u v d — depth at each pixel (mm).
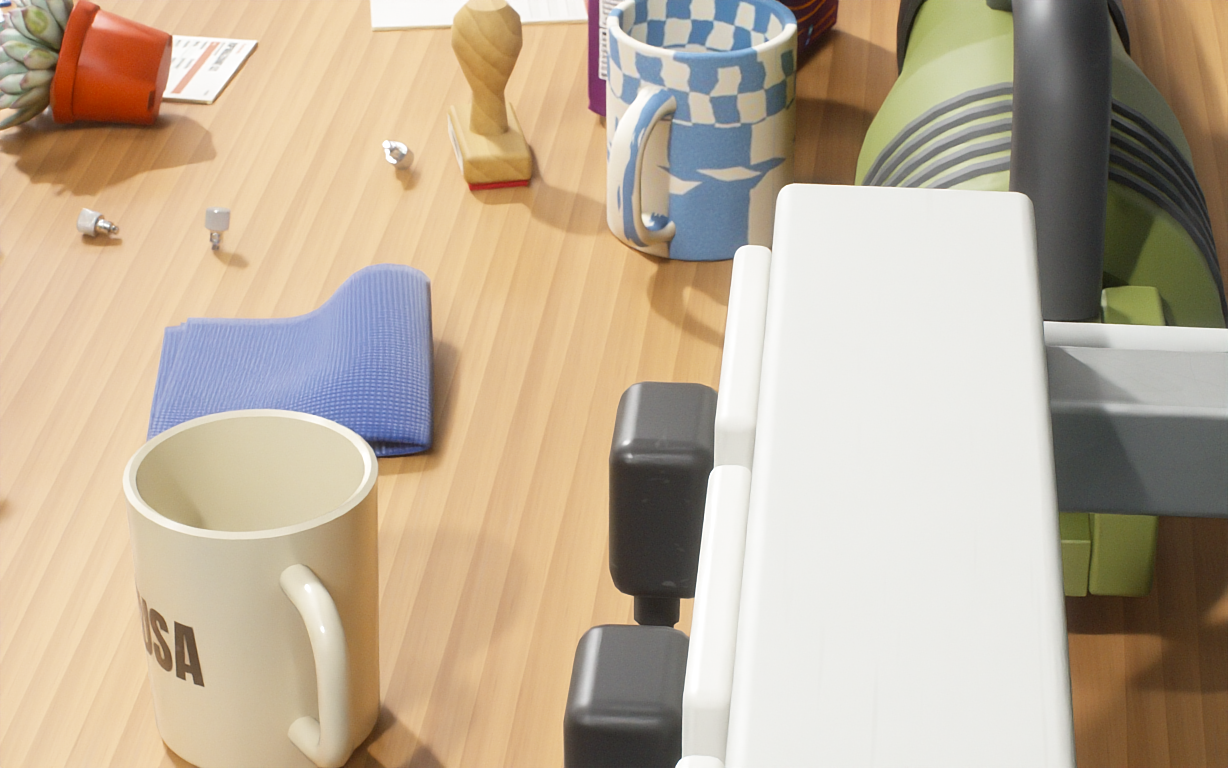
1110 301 997
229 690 949
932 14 1247
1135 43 1508
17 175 1374
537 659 1031
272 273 1286
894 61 1485
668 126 1265
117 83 1390
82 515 1114
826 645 543
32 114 1407
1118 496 702
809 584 560
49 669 1025
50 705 1007
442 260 1296
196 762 971
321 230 1322
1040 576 562
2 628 1047
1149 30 1523
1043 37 966
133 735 992
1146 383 700
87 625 1049
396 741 990
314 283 1277
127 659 1031
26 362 1217
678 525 672
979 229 691
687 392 686
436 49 1499
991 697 528
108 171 1377
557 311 1254
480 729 996
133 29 1399
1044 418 616
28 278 1283
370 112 1432
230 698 951
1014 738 517
